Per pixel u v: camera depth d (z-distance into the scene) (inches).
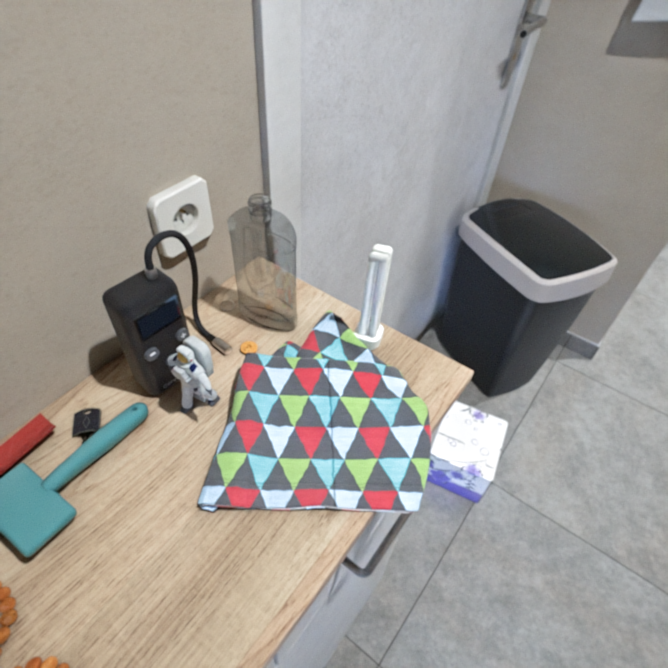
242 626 16.38
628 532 53.73
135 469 20.31
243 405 20.82
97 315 22.42
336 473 20.01
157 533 18.50
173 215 22.54
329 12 25.06
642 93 49.91
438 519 54.61
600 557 51.86
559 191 60.39
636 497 56.50
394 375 22.70
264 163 26.37
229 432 20.52
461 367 24.18
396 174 40.56
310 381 21.83
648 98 49.86
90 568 17.61
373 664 45.15
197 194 23.11
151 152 20.61
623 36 48.58
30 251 18.39
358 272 43.90
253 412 20.83
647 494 56.78
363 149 34.34
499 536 53.34
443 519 54.62
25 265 18.49
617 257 60.45
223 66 21.47
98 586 17.20
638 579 50.58
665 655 46.78
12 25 14.72
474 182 59.02
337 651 45.85
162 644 16.00
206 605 16.82
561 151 57.57
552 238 52.96
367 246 42.77
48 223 18.44
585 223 60.59
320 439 20.89
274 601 16.92
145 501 19.36
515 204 58.54
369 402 21.38
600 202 58.05
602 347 72.59
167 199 21.82
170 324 20.61
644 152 52.45
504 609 48.37
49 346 21.12
